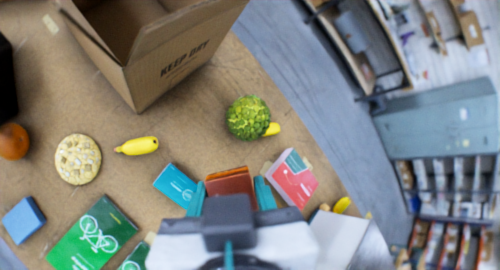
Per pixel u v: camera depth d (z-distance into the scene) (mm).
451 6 1068
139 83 226
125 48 329
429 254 2828
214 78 438
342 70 2269
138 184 337
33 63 218
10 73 176
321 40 2110
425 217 3555
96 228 271
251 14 1594
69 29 245
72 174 253
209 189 195
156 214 348
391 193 2840
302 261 103
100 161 297
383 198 2643
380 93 1995
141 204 335
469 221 2507
